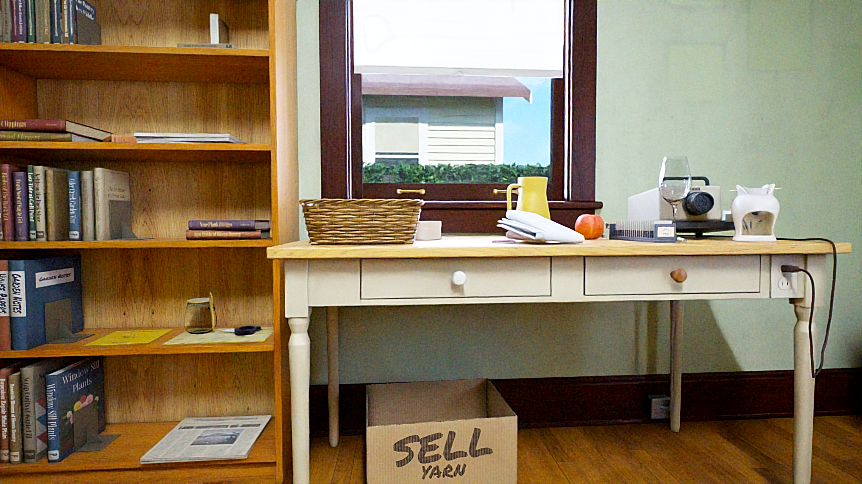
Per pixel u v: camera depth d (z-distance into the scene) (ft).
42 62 4.633
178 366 5.420
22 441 4.499
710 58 5.924
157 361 5.398
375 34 5.604
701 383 6.020
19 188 4.458
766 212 4.086
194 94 5.319
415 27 5.643
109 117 5.252
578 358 5.929
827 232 6.151
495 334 5.826
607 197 5.880
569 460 5.045
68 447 4.628
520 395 5.823
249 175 5.405
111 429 5.218
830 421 6.000
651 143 5.902
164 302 5.379
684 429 5.784
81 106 5.223
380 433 4.006
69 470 4.469
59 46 4.317
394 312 5.709
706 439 5.518
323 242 3.558
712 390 6.036
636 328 5.979
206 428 5.127
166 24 5.265
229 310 5.444
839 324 6.216
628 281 3.681
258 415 5.519
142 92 5.272
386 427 4.011
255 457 4.612
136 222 5.320
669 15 5.857
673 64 5.886
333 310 5.280
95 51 4.346
